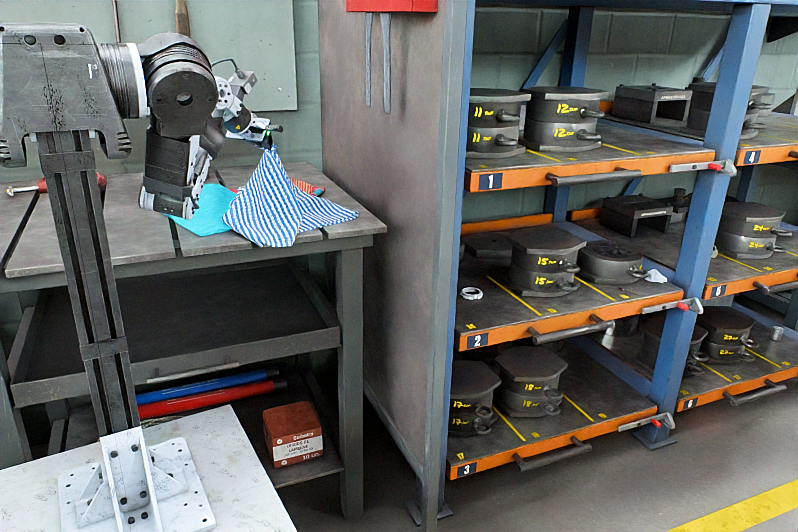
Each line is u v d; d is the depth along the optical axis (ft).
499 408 5.961
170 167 2.937
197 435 3.917
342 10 4.970
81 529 3.146
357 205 4.569
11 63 2.245
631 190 7.879
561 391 6.259
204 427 3.995
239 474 3.593
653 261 6.262
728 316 6.946
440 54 3.492
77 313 2.771
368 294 5.329
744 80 4.883
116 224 4.039
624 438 6.383
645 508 5.467
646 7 6.451
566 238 5.436
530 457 6.073
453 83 3.373
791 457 6.159
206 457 3.725
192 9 5.120
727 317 6.922
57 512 3.291
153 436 3.899
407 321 4.540
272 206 4.014
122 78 2.483
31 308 5.060
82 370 4.134
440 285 3.850
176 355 4.046
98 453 3.737
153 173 2.958
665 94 6.273
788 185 9.311
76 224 2.639
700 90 5.577
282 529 3.216
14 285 3.501
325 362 7.091
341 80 5.236
